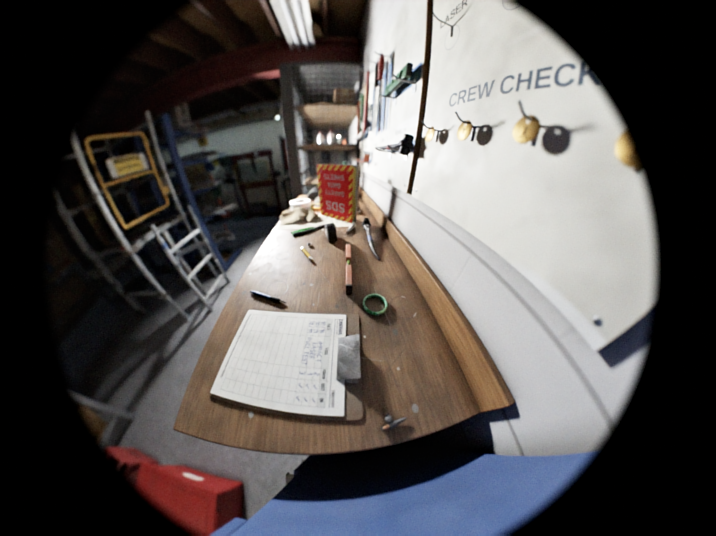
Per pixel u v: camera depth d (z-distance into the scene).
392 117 0.504
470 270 0.275
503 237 0.183
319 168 0.781
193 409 0.175
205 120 1.868
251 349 0.291
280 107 2.451
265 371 0.259
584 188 0.068
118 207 0.964
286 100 0.927
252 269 0.518
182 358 0.903
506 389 0.163
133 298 0.977
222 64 0.691
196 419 0.164
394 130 0.509
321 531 0.057
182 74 0.600
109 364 0.581
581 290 0.081
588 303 0.072
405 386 0.250
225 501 0.243
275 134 2.798
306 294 0.435
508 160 0.150
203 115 1.906
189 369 0.852
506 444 0.130
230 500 0.266
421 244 0.463
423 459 0.222
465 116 0.199
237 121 2.437
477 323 0.254
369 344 0.322
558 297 0.106
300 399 0.226
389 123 0.543
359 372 0.255
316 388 0.244
